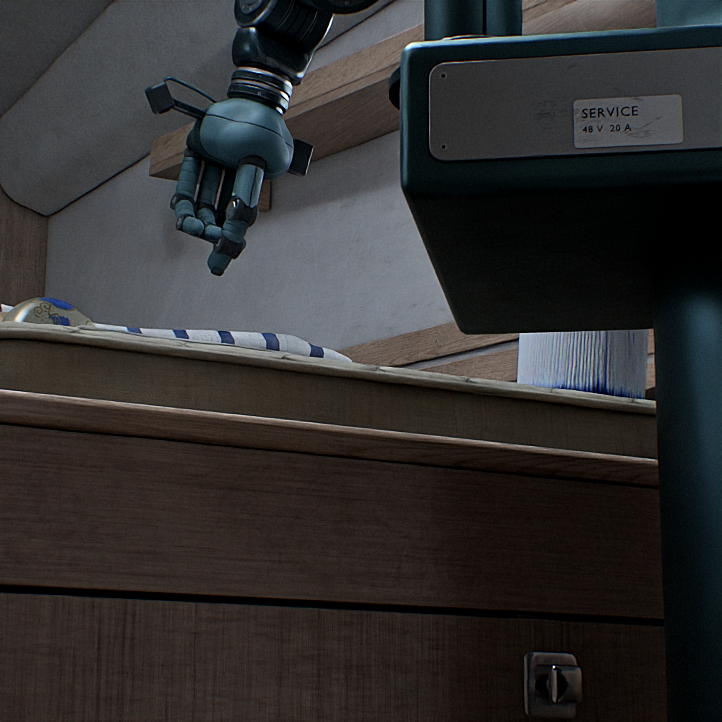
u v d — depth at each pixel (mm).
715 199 791
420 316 2325
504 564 1069
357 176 2475
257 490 996
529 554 1079
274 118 1567
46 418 938
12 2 2721
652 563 1125
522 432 1149
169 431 972
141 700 935
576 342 1296
